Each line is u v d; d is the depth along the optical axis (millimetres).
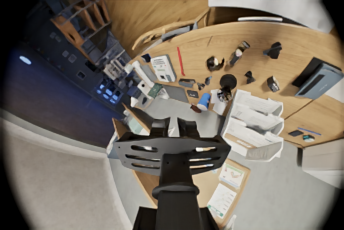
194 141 68
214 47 247
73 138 662
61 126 677
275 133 199
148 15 692
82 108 1670
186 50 333
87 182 531
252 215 221
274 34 88
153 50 441
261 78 209
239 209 280
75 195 319
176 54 387
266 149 225
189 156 75
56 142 441
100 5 557
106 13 707
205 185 448
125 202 595
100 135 1538
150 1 516
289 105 170
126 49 1641
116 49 1852
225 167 450
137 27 926
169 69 468
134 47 410
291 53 81
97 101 3403
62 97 1075
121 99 4853
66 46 1379
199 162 80
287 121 214
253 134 249
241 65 234
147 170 82
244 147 416
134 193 621
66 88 1475
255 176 331
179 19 607
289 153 252
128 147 68
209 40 235
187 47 315
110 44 1726
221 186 401
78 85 2456
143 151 70
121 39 1345
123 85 4559
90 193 463
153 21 757
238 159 440
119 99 4732
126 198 617
